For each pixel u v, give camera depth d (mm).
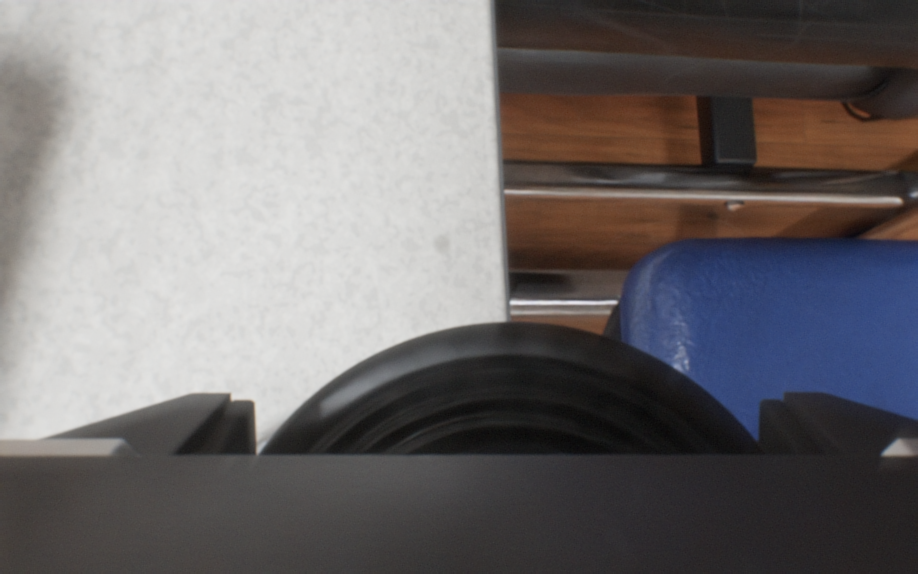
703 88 733
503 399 88
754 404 316
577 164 752
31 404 312
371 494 58
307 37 347
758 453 86
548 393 87
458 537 53
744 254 315
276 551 52
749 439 86
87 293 320
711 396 86
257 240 334
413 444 88
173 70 336
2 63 325
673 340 312
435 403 87
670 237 1186
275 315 332
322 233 339
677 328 312
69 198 323
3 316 314
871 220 860
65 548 52
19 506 57
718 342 313
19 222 319
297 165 340
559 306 1121
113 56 332
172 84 335
